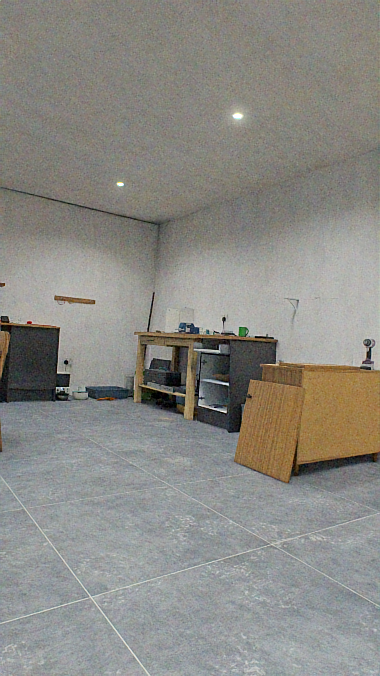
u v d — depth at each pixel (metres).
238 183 4.662
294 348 4.279
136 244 6.386
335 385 2.991
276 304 4.510
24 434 3.495
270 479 2.748
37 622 1.253
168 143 3.823
